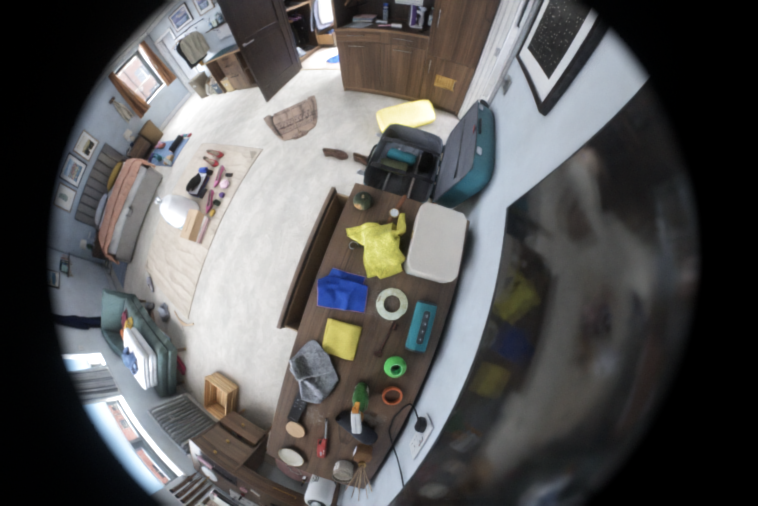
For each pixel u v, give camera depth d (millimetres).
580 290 144
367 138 1806
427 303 605
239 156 1815
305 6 1384
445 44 1055
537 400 139
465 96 1574
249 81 1990
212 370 1346
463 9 627
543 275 221
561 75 179
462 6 601
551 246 217
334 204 821
